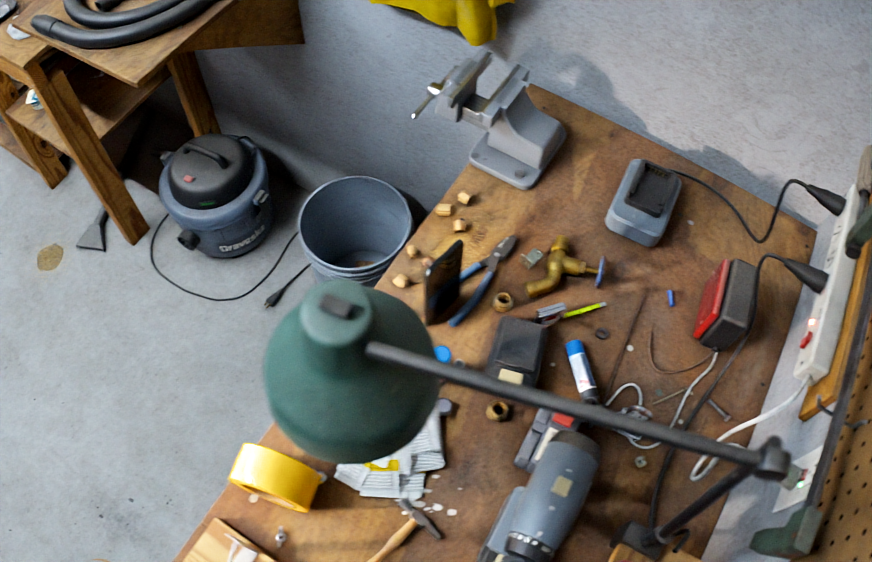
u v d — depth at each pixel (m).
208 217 1.869
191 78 1.970
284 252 2.123
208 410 1.872
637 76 1.128
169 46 1.170
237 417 1.865
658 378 0.978
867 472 0.476
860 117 0.901
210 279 2.076
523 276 1.058
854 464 0.510
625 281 1.057
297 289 2.063
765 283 1.060
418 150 1.700
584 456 0.670
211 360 1.946
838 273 0.782
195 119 2.094
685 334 1.013
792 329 1.004
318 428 0.480
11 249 2.124
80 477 1.761
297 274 2.077
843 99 0.899
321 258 2.000
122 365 1.930
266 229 2.113
